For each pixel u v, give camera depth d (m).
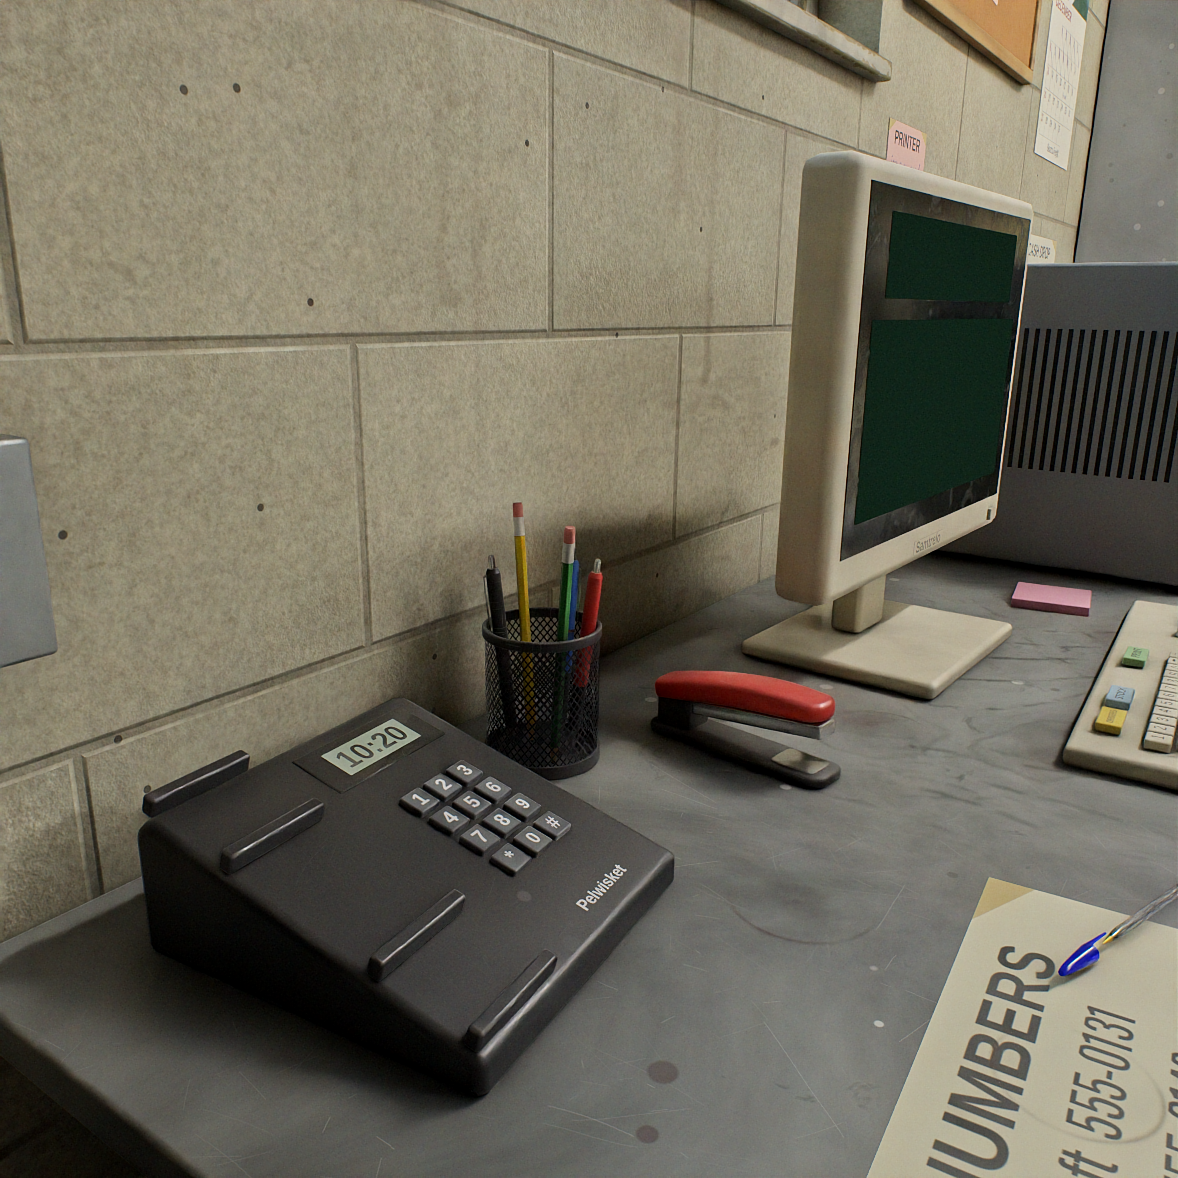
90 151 0.478
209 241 0.536
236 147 0.540
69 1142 0.558
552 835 0.536
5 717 0.490
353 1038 0.433
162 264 0.516
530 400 0.781
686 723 0.740
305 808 0.491
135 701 0.546
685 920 0.526
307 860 0.475
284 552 0.611
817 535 0.742
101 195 0.485
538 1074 0.420
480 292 0.714
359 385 0.637
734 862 0.582
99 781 0.536
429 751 0.580
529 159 0.733
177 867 0.465
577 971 0.463
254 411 0.577
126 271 0.502
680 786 0.673
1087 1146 0.387
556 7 0.729
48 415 0.482
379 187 0.624
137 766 0.554
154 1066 0.422
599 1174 0.372
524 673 0.722
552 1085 0.414
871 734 0.759
